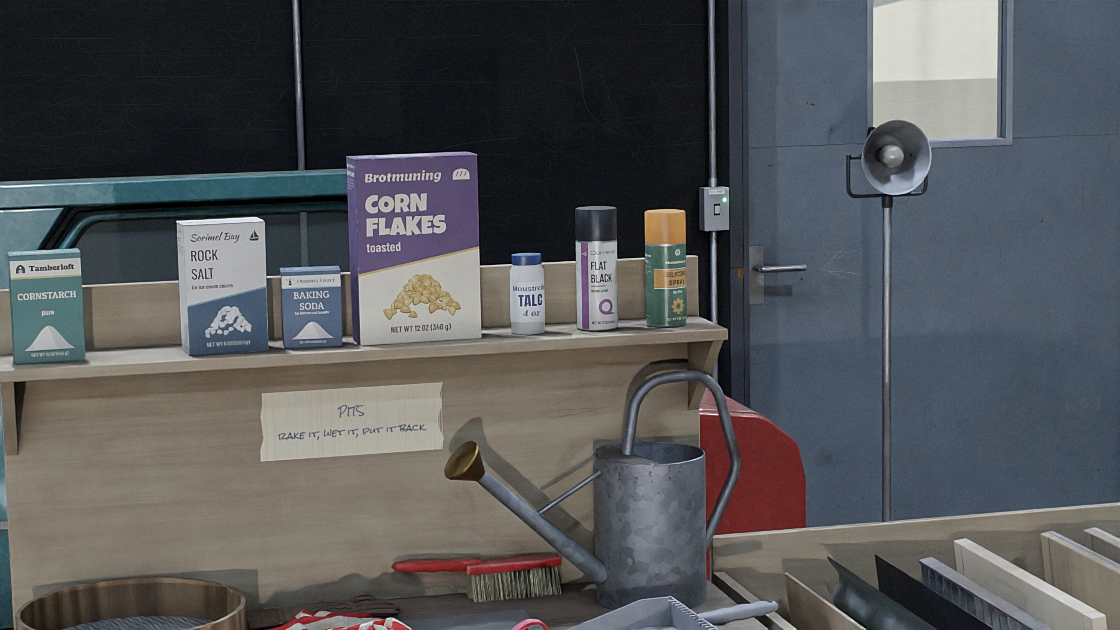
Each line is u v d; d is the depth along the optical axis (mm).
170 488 3450
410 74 5612
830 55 5975
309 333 3367
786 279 6030
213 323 3318
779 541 3713
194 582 3421
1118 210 6247
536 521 3416
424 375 3525
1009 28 6089
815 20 5951
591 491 3620
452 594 3585
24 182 5018
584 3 5697
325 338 3372
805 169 6001
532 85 5693
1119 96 6200
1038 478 6298
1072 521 3843
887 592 3621
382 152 5621
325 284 3361
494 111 5677
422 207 3375
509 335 3454
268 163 5554
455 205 3389
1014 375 6236
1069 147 6184
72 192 5006
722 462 4901
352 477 3518
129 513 3439
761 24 5915
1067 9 6126
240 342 3335
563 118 5724
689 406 3633
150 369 3265
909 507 6212
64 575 3427
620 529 3447
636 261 3586
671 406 3634
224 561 3486
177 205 5168
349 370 3494
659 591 3446
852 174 6036
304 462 3496
